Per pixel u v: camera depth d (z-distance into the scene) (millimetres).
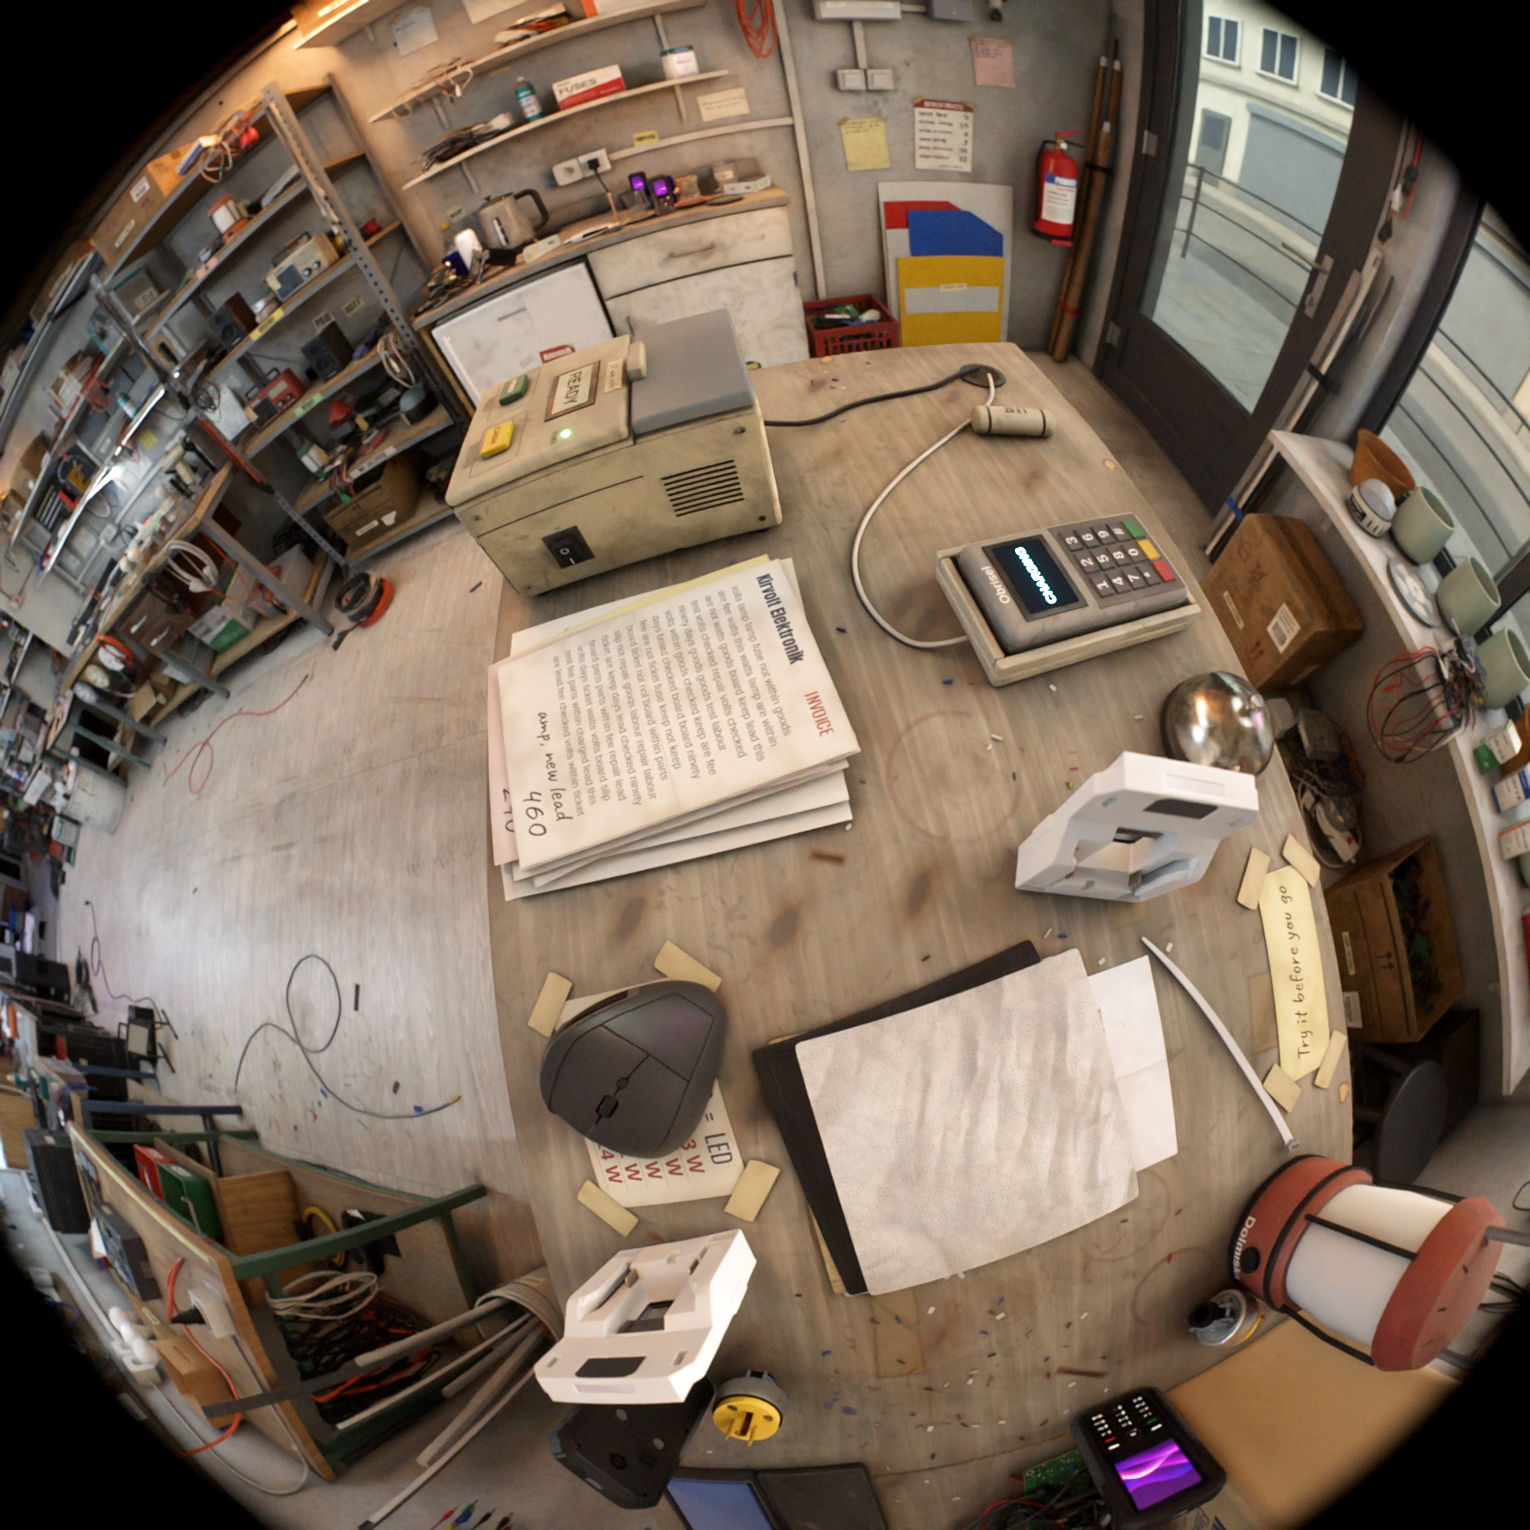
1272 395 943
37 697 1251
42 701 1303
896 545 382
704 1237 245
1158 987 261
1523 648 388
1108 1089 243
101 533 1110
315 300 995
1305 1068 218
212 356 784
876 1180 246
